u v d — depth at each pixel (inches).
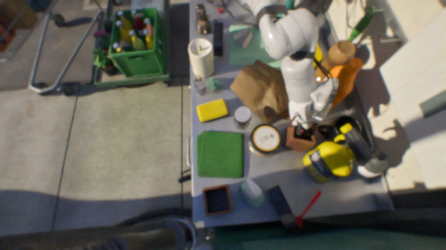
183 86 72.14
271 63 33.74
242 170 27.03
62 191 58.78
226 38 35.64
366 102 27.56
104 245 12.30
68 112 68.03
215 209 25.42
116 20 57.24
